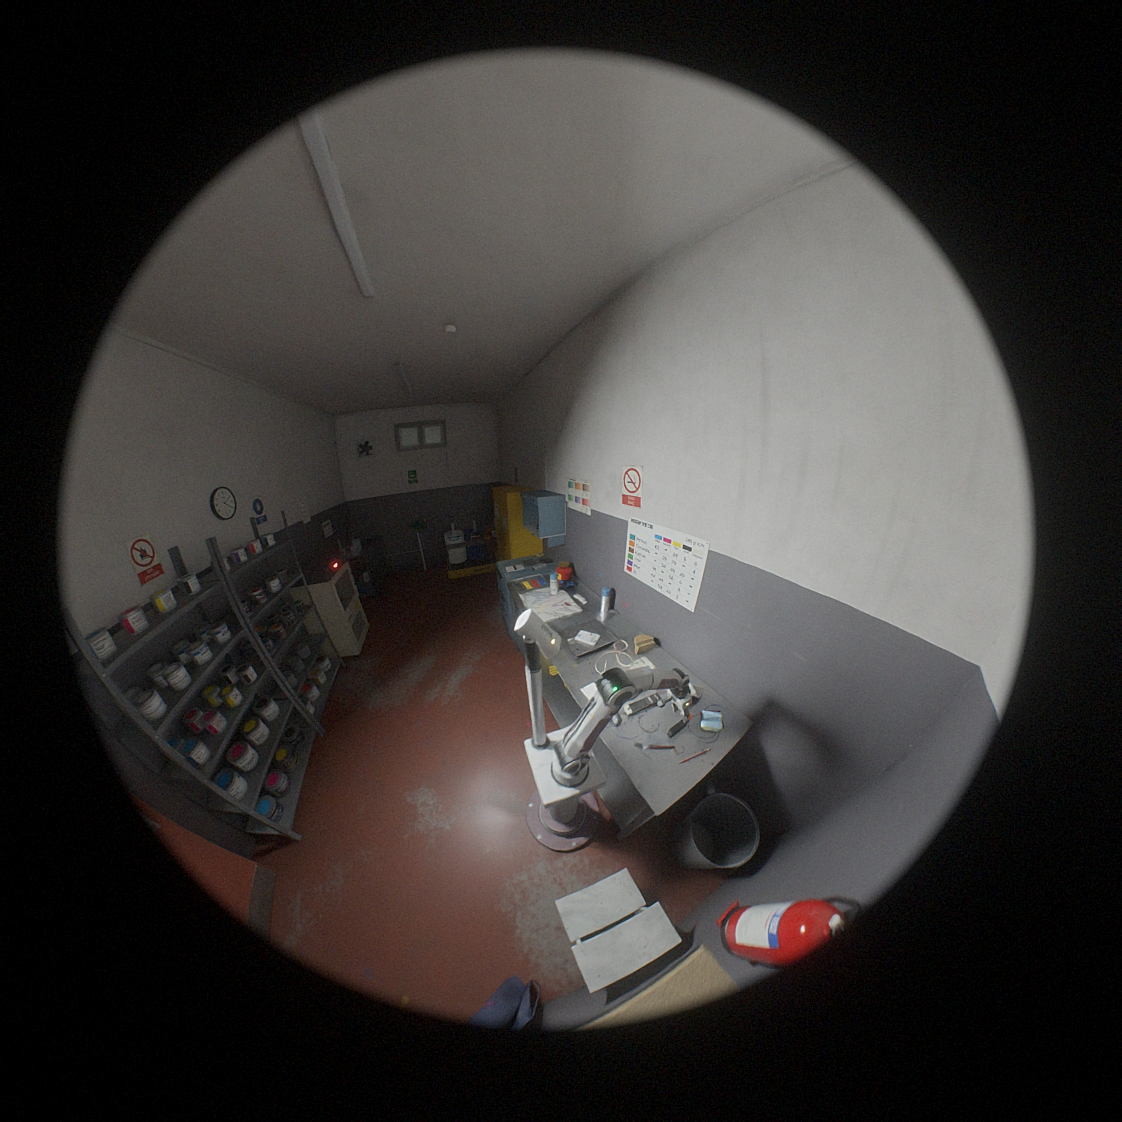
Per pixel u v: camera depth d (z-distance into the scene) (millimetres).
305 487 2434
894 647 331
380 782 1128
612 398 1511
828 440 503
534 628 651
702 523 1081
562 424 2220
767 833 567
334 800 895
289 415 1981
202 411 776
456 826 950
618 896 491
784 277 412
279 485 1875
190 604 562
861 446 408
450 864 719
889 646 347
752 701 838
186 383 577
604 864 741
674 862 675
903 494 313
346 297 880
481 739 1604
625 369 1330
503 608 2816
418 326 1447
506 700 1993
